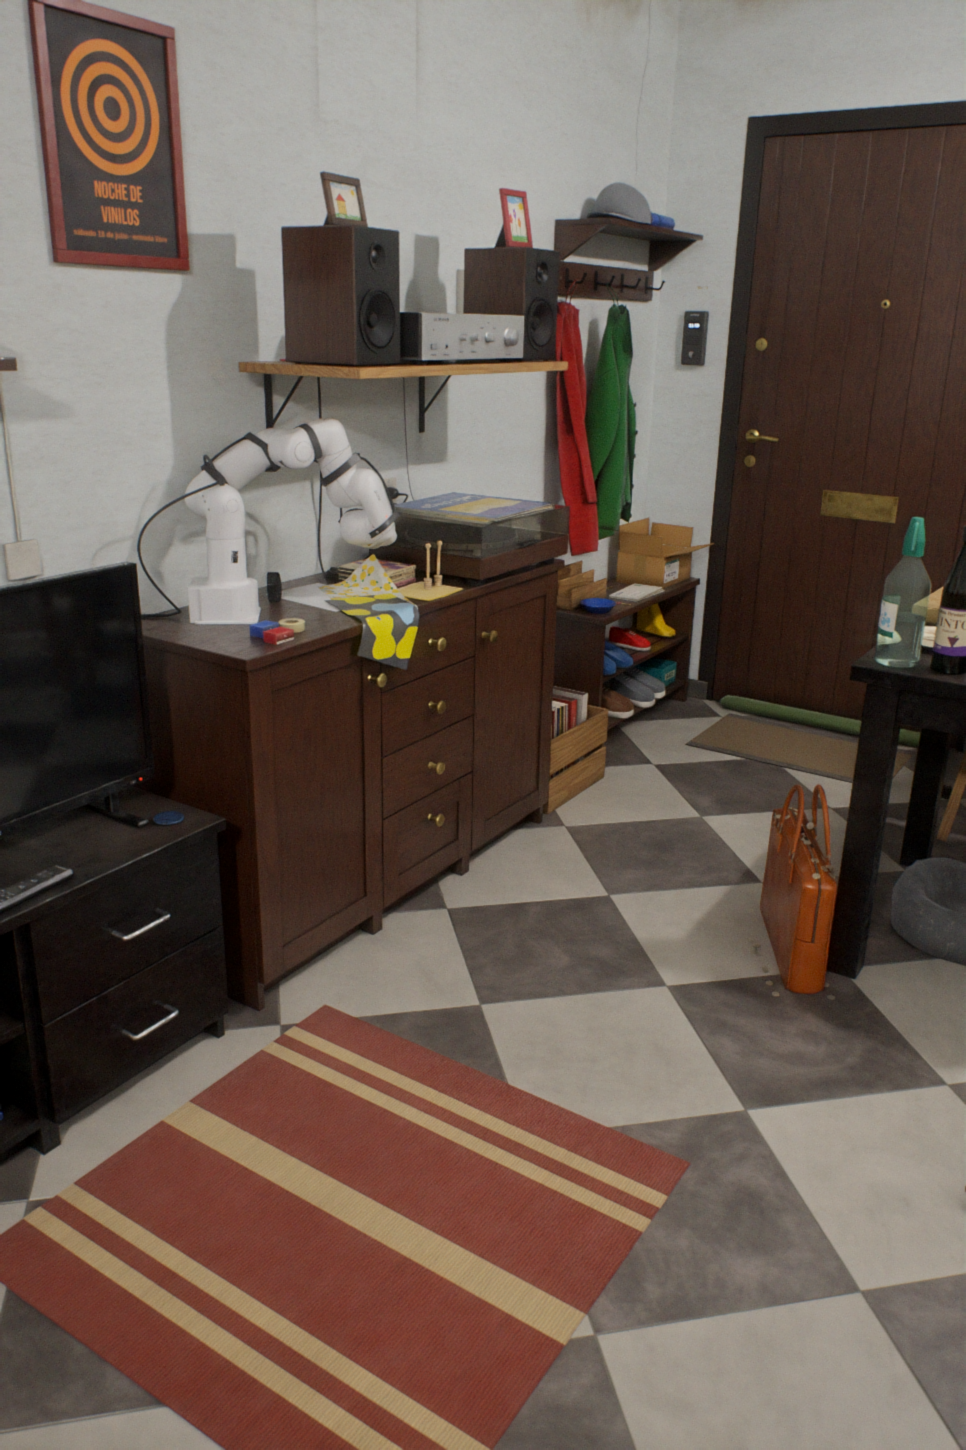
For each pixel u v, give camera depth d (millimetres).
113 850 2018
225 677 2183
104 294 2181
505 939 2720
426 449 3151
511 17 3077
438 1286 1733
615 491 3803
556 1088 2194
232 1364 1596
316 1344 1630
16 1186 1916
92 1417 1520
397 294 2372
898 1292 1747
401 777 2655
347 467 2452
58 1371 1584
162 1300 1697
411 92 2800
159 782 2387
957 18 3417
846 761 3883
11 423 2071
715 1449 1496
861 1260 1806
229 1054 2272
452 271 3086
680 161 3986
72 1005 1948
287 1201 1892
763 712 4297
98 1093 2041
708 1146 2049
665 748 3975
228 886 2354
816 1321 1693
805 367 3942
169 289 2307
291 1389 1561
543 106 3290
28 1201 1886
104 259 2145
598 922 2807
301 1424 1512
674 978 2574
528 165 3287
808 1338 1664
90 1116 2087
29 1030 1903
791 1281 1762
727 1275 1771
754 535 4210
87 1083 2014
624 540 4146
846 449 3941
